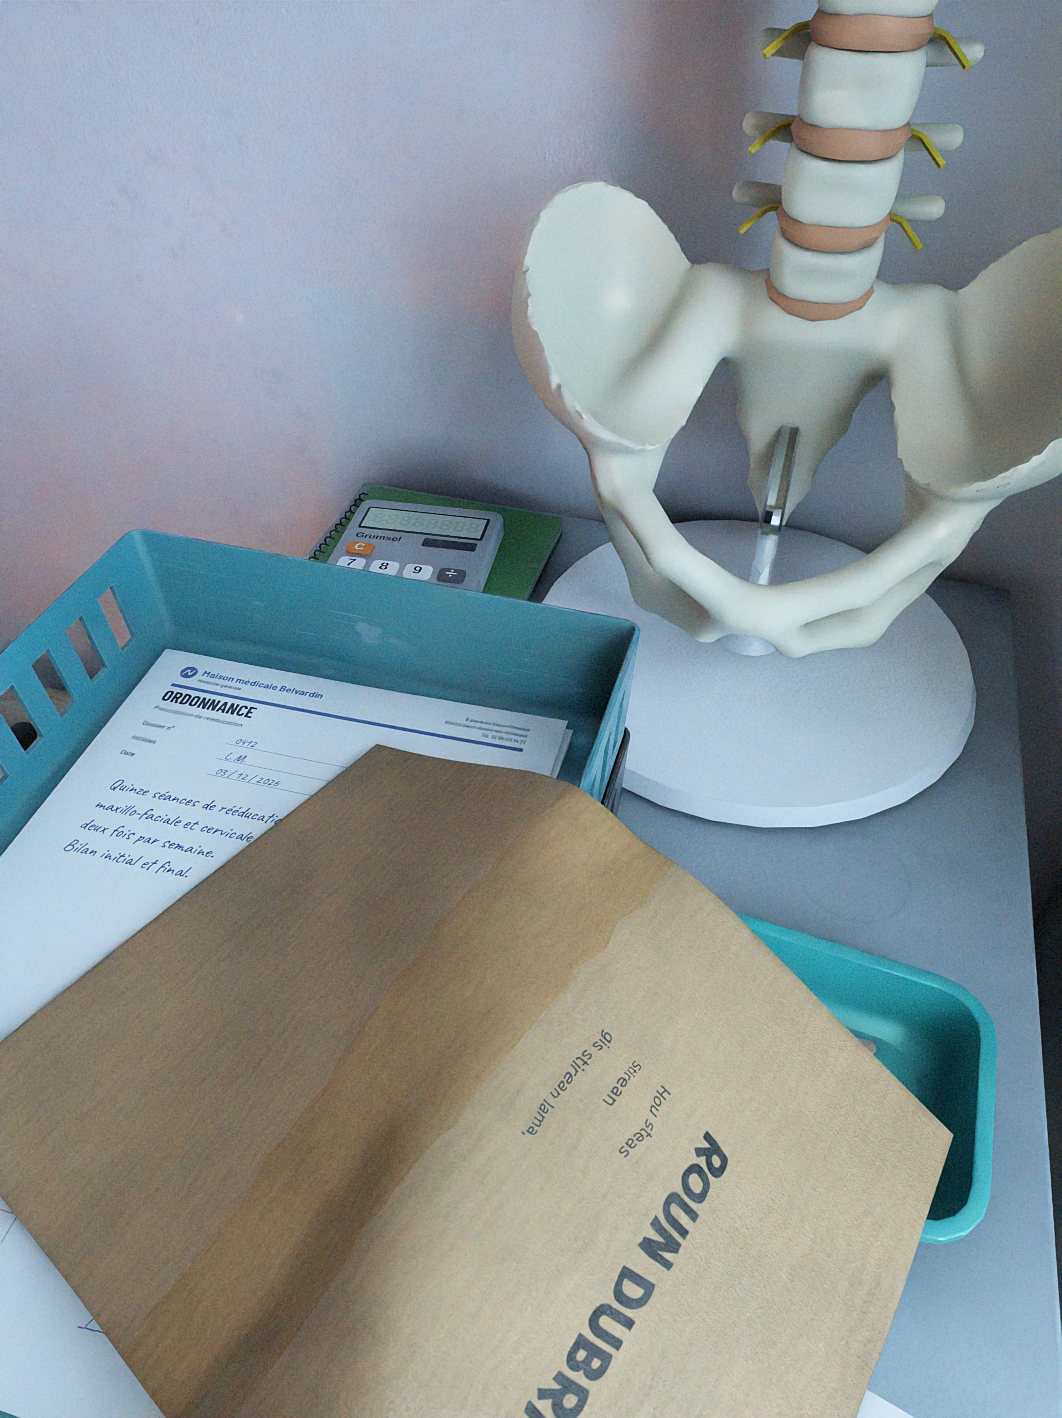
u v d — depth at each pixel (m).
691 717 0.528
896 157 0.374
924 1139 0.305
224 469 0.790
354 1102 0.274
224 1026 0.320
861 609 0.494
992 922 0.454
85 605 0.440
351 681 0.475
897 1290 0.267
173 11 0.558
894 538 0.438
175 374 0.738
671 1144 0.266
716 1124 0.275
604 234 0.476
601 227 0.473
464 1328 0.225
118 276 0.693
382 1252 0.236
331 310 0.661
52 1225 0.285
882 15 0.337
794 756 0.508
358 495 0.719
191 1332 0.247
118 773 0.427
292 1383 0.222
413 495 0.696
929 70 0.473
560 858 0.318
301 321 0.674
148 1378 0.243
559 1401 0.222
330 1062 0.288
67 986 0.354
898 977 0.403
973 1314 0.340
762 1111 0.284
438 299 0.632
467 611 0.433
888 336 0.448
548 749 0.435
